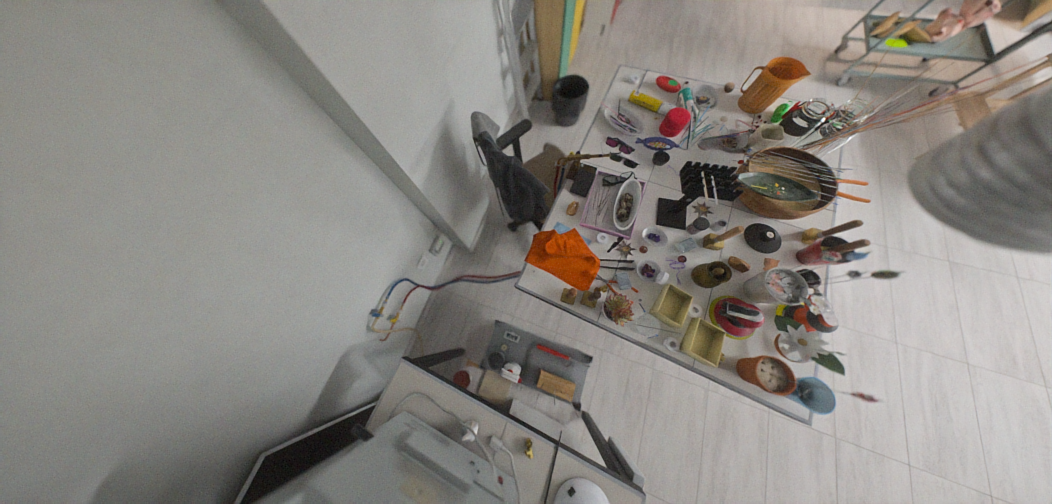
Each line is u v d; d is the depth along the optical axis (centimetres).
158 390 54.5
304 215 73.2
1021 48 186.1
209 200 53.3
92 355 44.9
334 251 86.6
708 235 89.0
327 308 90.9
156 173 45.7
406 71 76.7
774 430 128.3
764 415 130.8
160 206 47.3
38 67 33.8
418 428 76.0
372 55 64.7
